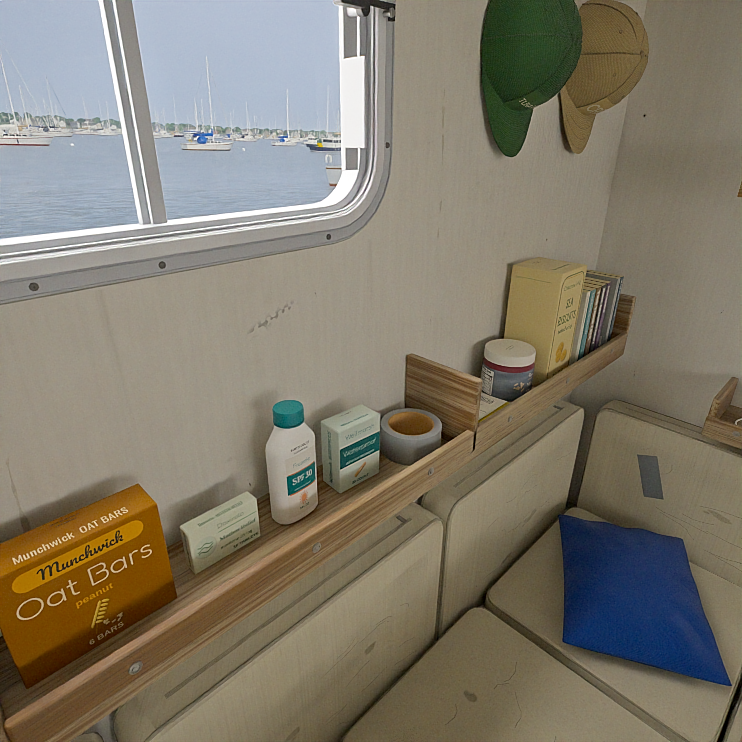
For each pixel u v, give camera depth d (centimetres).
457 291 92.9
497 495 111.0
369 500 67.0
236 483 69.7
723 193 110.2
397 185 74.0
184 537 59.0
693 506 125.2
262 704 73.7
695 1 104.2
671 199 117.5
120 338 52.7
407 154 73.6
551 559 128.2
